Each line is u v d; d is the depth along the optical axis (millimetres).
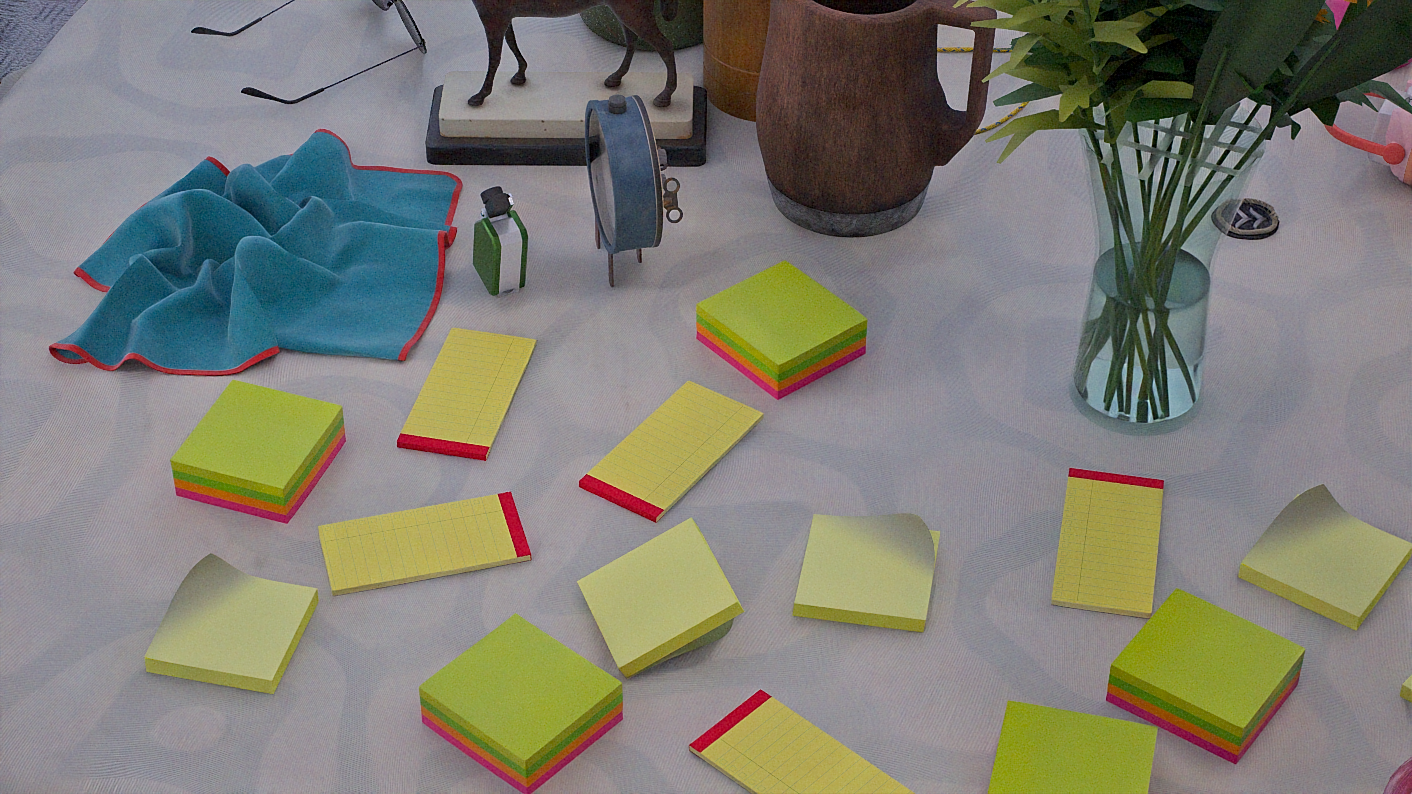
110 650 1456
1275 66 1348
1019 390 1639
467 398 1624
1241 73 1375
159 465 1580
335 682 1439
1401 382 1646
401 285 1718
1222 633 1430
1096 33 1435
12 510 1547
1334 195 1807
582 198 1800
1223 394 1637
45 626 1469
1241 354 1668
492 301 1709
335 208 1768
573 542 1528
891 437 1603
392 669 1447
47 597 1489
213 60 1938
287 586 1483
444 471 1577
